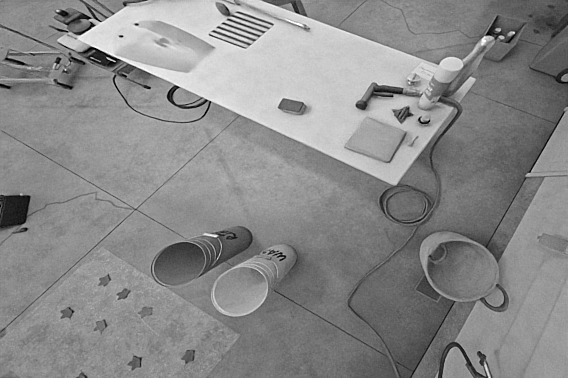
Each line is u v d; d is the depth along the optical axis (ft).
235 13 2.607
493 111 4.826
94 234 4.049
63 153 4.567
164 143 4.626
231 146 4.596
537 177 4.055
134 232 4.056
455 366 2.840
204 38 2.492
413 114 2.163
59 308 3.672
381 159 1.966
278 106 2.084
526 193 4.011
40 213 4.176
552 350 2.072
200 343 3.506
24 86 5.110
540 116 4.780
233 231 3.717
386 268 3.839
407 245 3.957
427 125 2.123
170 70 2.351
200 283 3.781
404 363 3.410
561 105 4.865
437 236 3.514
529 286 2.725
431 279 3.286
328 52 2.417
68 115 4.856
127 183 4.354
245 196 4.258
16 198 4.094
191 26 2.551
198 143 4.622
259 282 3.416
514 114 4.800
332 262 3.874
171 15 2.609
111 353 3.471
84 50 3.893
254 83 2.291
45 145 4.627
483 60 5.274
